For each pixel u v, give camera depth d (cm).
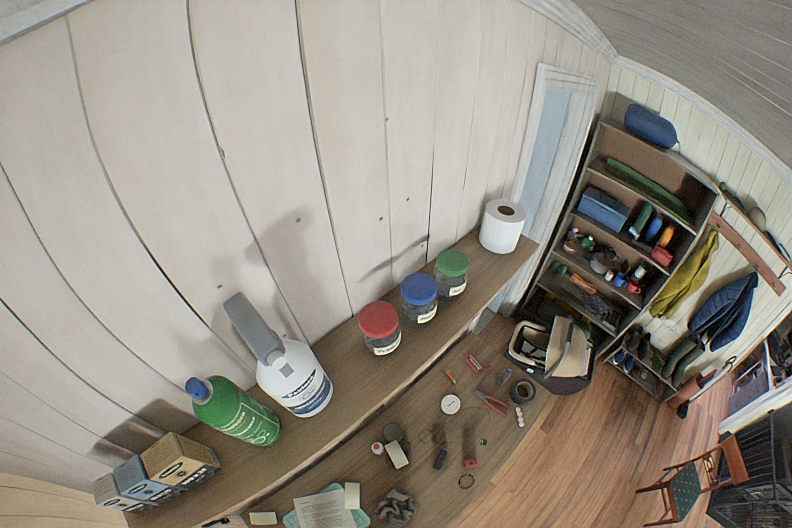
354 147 32.5
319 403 37.2
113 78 9.7
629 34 43.9
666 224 127.6
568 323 165.5
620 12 29.4
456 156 48.8
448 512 73.4
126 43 8.7
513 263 62.2
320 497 77.4
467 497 77.2
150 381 25.7
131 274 19.6
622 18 32.9
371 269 49.2
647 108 104.5
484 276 59.5
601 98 118.9
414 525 70.3
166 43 11.8
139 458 20.3
